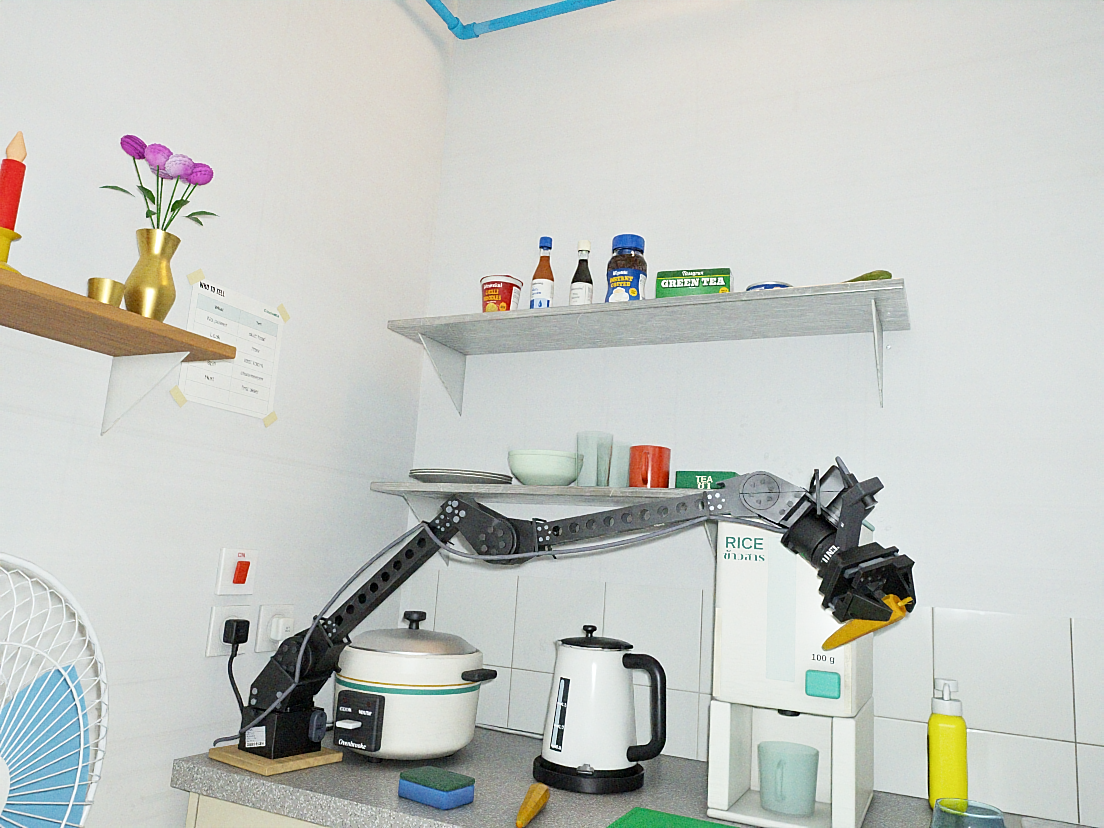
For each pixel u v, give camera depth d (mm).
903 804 1314
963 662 1371
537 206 1912
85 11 1209
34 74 1140
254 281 1496
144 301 1154
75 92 1194
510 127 1987
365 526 1768
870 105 1616
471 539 1238
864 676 1238
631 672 1351
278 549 1539
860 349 1539
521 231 1918
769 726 1300
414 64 1959
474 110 2045
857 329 1522
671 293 1545
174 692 1329
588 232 1840
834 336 1565
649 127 1822
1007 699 1335
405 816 1098
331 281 1683
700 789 1323
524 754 1481
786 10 1731
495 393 1868
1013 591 1363
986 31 1547
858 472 1501
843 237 1592
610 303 1513
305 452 1607
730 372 1639
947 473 1438
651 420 1693
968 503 1415
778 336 1600
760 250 1659
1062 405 1381
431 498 1779
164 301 1171
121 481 1250
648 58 1855
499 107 2013
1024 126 1487
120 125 1258
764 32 1743
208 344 1153
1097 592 1313
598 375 1764
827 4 1694
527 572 1751
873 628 1017
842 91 1646
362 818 1126
